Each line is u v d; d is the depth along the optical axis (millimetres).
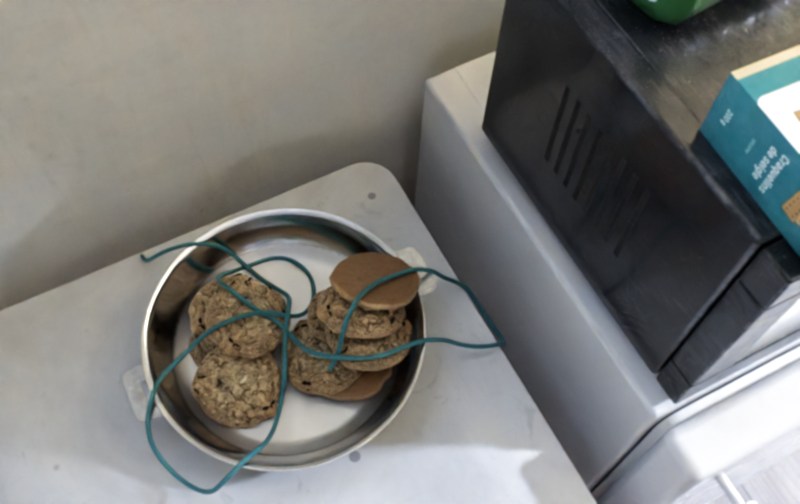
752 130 559
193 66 848
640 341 777
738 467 883
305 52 909
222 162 996
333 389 861
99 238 1004
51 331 927
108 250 1032
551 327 917
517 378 902
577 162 750
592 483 999
